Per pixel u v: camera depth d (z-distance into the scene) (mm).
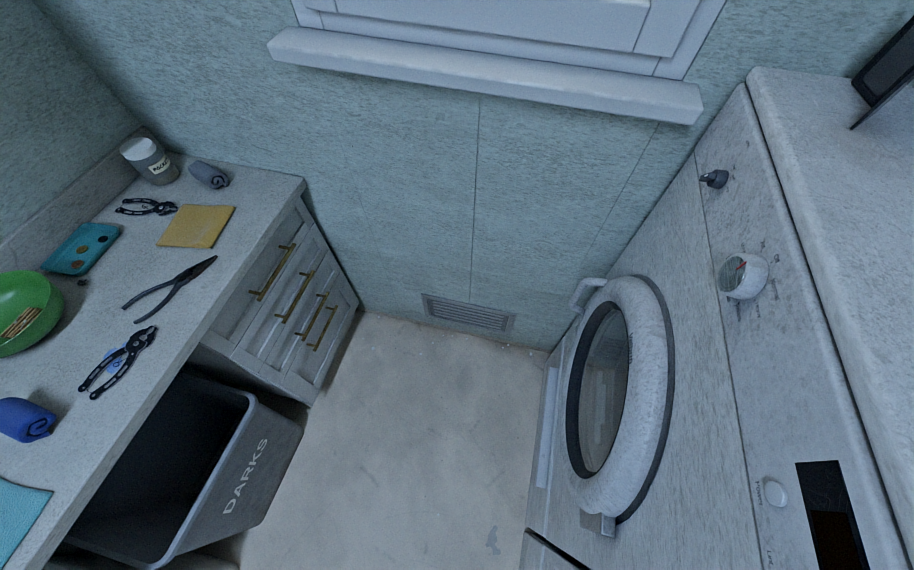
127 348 689
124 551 855
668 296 568
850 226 316
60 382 659
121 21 694
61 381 660
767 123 413
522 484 1371
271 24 630
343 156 870
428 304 1506
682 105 521
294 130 834
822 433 267
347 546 1257
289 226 1008
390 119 744
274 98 768
